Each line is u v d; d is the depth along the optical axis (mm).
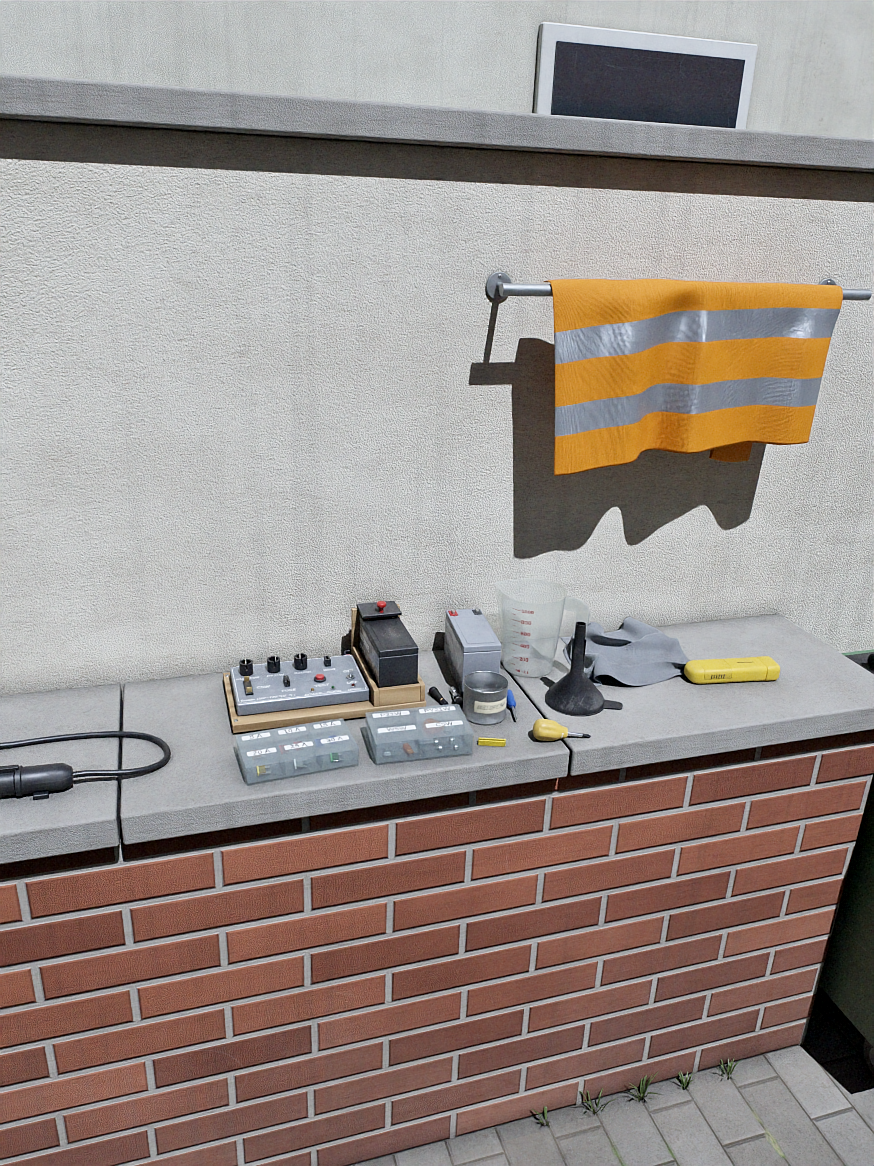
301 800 1267
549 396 1562
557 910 1542
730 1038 1825
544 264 1473
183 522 1455
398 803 1357
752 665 1602
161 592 1488
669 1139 1701
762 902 1695
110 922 1285
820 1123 1743
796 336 1547
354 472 1509
